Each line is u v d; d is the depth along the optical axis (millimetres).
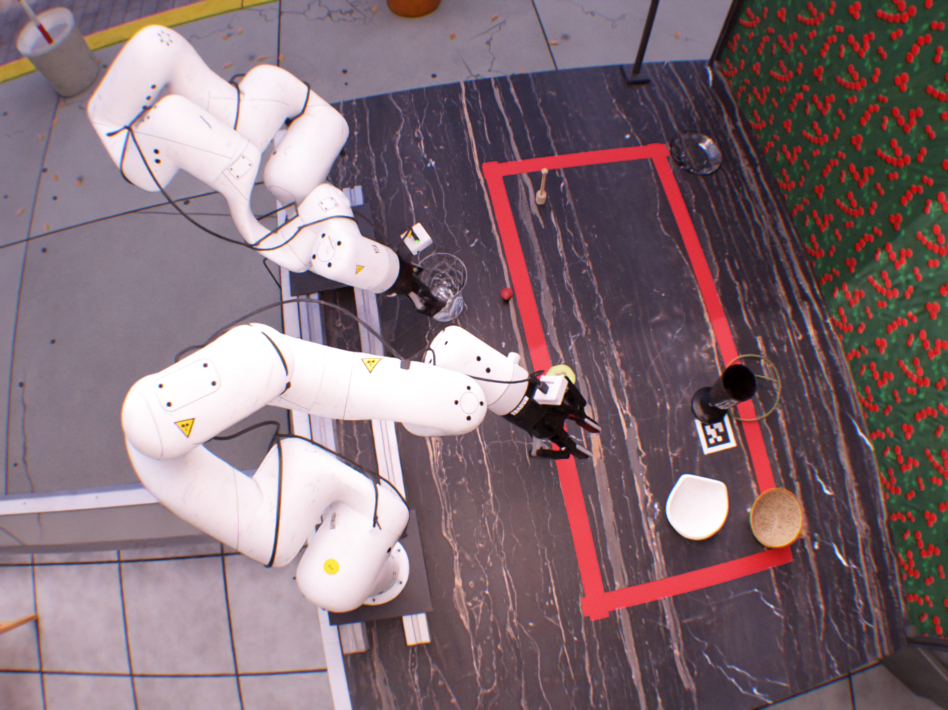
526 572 1056
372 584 761
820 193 1148
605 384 1165
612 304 1218
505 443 1133
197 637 1797
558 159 1334
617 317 1208
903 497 1003
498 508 1095
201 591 1848
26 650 1761
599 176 1318
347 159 1350
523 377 867
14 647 1763
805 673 964
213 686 1743
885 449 1056
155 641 1789
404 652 1015
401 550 1021
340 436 1145
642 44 1310
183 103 738
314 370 712
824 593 1013
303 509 702
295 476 701
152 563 1877
